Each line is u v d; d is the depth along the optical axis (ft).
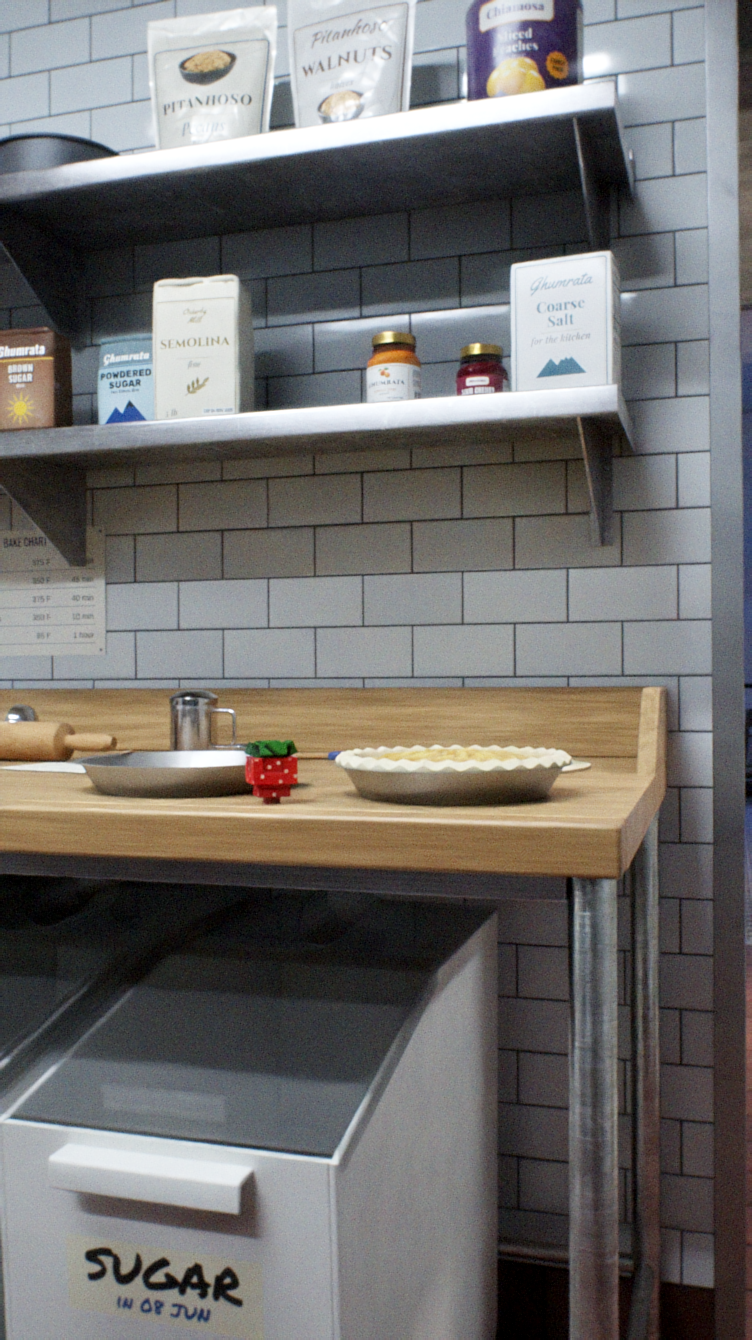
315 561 5.852
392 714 5.639
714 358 5.265
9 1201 3.443
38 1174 3.407
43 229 5.893
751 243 9.487
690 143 5.302
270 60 5.512
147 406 5.583
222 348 5.246
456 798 3.438
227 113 5.445
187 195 5.492
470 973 4.749
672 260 5.328
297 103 5.422
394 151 5.045
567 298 4.895
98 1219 3.356
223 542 5.994
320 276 5.833
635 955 5.167
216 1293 3.253
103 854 3.439
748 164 9.491
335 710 5.725
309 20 5.394
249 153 4.881
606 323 4.836
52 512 5.986
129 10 6.146
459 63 5.620
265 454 5.811
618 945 5.409
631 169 5.233
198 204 5.600
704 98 5.283
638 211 5.372
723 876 5.260
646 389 5.365
